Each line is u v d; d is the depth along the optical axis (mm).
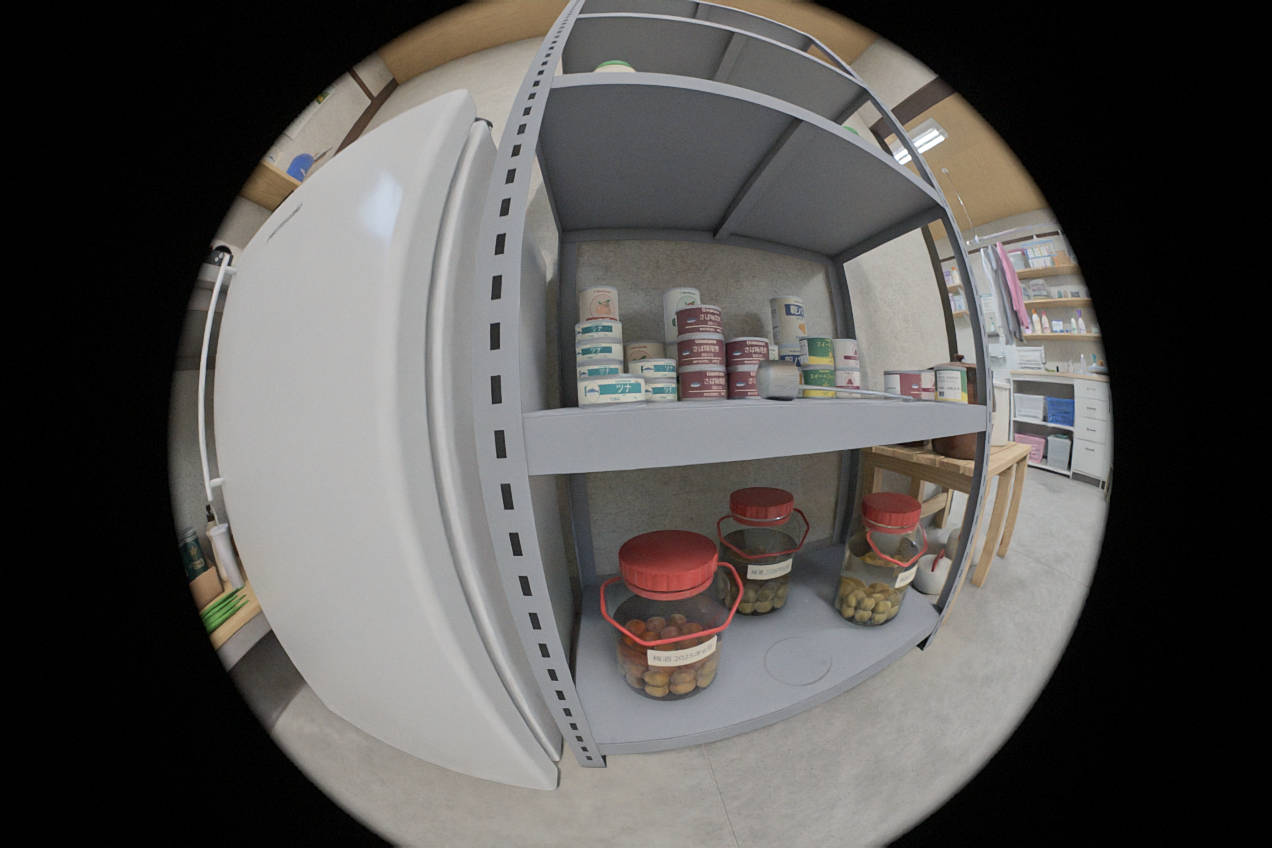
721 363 470
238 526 104
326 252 101
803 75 224
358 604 138
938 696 198
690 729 284
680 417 215
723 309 660
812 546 765
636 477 690
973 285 236
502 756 172
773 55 185
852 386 503
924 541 382
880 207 350
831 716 296
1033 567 262
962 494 1021
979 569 413
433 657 148
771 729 314
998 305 790
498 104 477
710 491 712
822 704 332
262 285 83
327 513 128
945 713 148
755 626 497
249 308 82
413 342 150
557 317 581
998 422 432
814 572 642
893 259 687
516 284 189
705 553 365
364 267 112
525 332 434
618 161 353
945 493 773
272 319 97
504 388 198
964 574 347
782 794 171
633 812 182
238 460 101
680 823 155
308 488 123
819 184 351
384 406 129
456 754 170
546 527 509
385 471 132
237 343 83
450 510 201
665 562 351
